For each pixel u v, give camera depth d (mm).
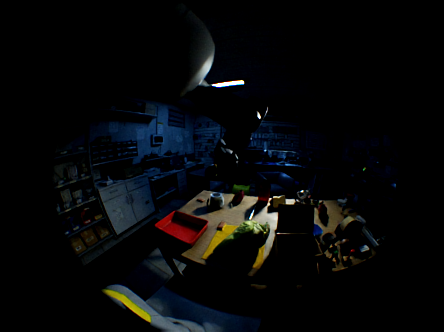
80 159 738
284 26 397
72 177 536
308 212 455
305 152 2998
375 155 980
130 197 1415
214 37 697
